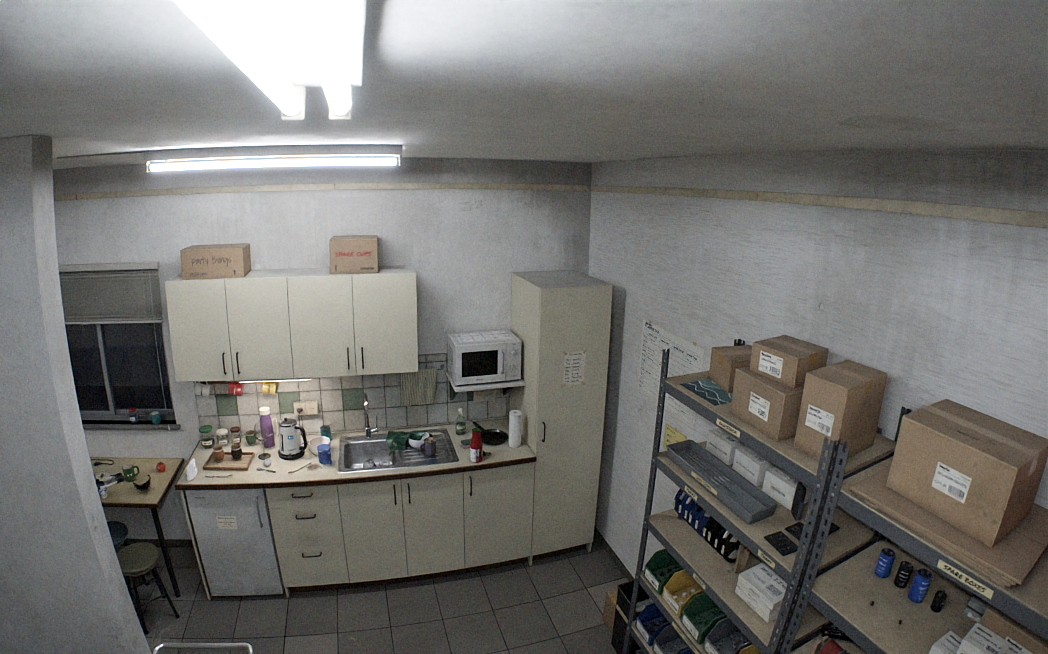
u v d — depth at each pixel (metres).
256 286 2.782
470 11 0.508
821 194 1.705
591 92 0.957
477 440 3.044
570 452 3.238
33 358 1.151
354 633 2.610
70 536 1.233
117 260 2.775
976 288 1.111
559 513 3.290
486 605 2.924
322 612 2.746
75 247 2.670
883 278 1.446
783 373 1.501
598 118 1.319
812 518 1.227
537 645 2.592
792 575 1.273
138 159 2.373
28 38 0.409
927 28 0.389
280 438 2.951
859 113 0.887
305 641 2.494
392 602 2.905
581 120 1.374
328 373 2.976
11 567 1.165
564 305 3.071
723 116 1.136
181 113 1.057
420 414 3.518
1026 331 0.955
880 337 1.456
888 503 1.006
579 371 3.167
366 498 2.873
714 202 2.344
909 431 1.027
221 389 3.082
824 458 1.207
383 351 3.059
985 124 0.760
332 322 2.944
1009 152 0.988
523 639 2.640
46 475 1.193
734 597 1.581
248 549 2.700
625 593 2.547
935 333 1.247
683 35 0.553
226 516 2.636
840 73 0.620
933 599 1.000
